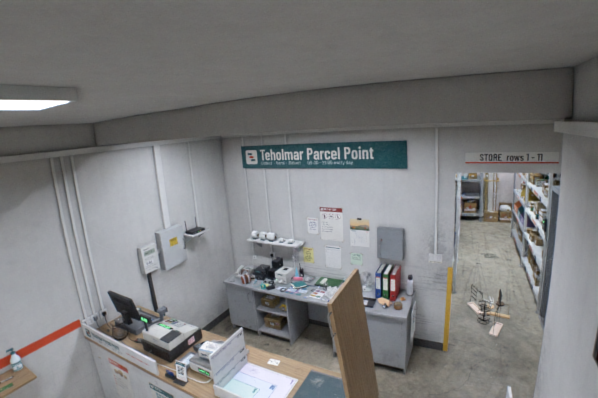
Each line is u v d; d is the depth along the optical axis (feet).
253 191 14.401
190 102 6.290
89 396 9.067
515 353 11.034
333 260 13.180
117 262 10.139
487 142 9.855
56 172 8.413
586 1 1.633
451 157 10.447
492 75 4.507
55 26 1.535
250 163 14.130
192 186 13.200
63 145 8.570
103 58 2.282
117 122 8.717
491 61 3.539
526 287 15.449
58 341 8.356
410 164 11.114
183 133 7.543
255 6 1.610
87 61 2.305
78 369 8.820
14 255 7.461
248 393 6.785
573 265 3.965
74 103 4.554
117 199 10.162
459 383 10.013
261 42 2.337
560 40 2.545
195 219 13.191
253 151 13.944
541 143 9.144
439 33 2.312
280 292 12.477
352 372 5.429
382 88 5.289
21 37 1.616
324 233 13.141
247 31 2.034
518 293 15.002
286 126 6.238
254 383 7.086
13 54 1.887
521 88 4.362
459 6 1.733
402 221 11.597
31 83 2.812
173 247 11.934
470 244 21.779
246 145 14.132
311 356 12.076
